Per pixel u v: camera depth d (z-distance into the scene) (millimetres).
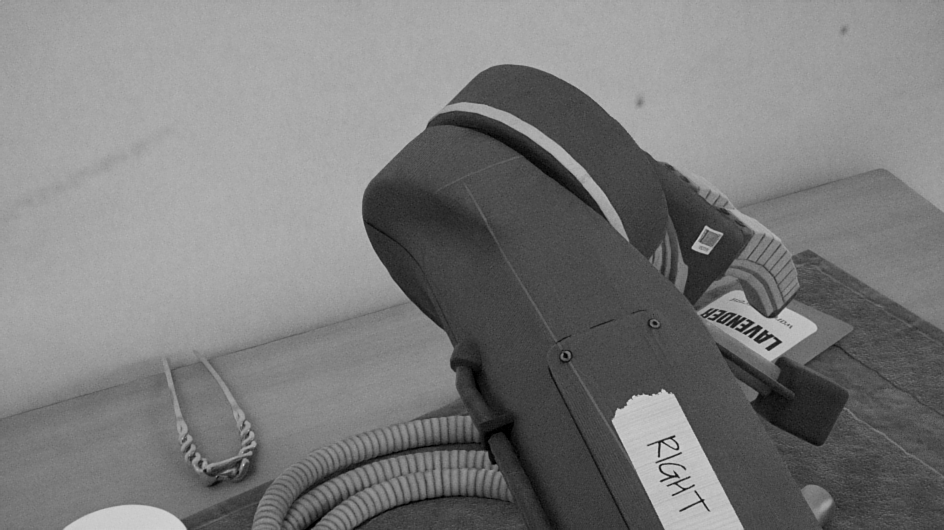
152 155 992
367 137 1039
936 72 1182
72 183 981
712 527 583
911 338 1028
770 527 584
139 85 971
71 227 992
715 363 635
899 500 921
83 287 1011
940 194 1231
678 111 1116
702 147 1136
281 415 1000
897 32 1155
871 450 952
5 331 1005
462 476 930
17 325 1006
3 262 986
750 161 1155
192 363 1061
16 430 1000
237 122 1003
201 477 949
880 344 1025
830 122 1166
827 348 1014
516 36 1048
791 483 612
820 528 605
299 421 995
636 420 605
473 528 917
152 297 1031
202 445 983
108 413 1009
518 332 637
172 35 966
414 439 961
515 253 645
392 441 957
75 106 963
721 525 583
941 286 1071
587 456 607
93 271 1009
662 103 1109
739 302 1031
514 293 641
